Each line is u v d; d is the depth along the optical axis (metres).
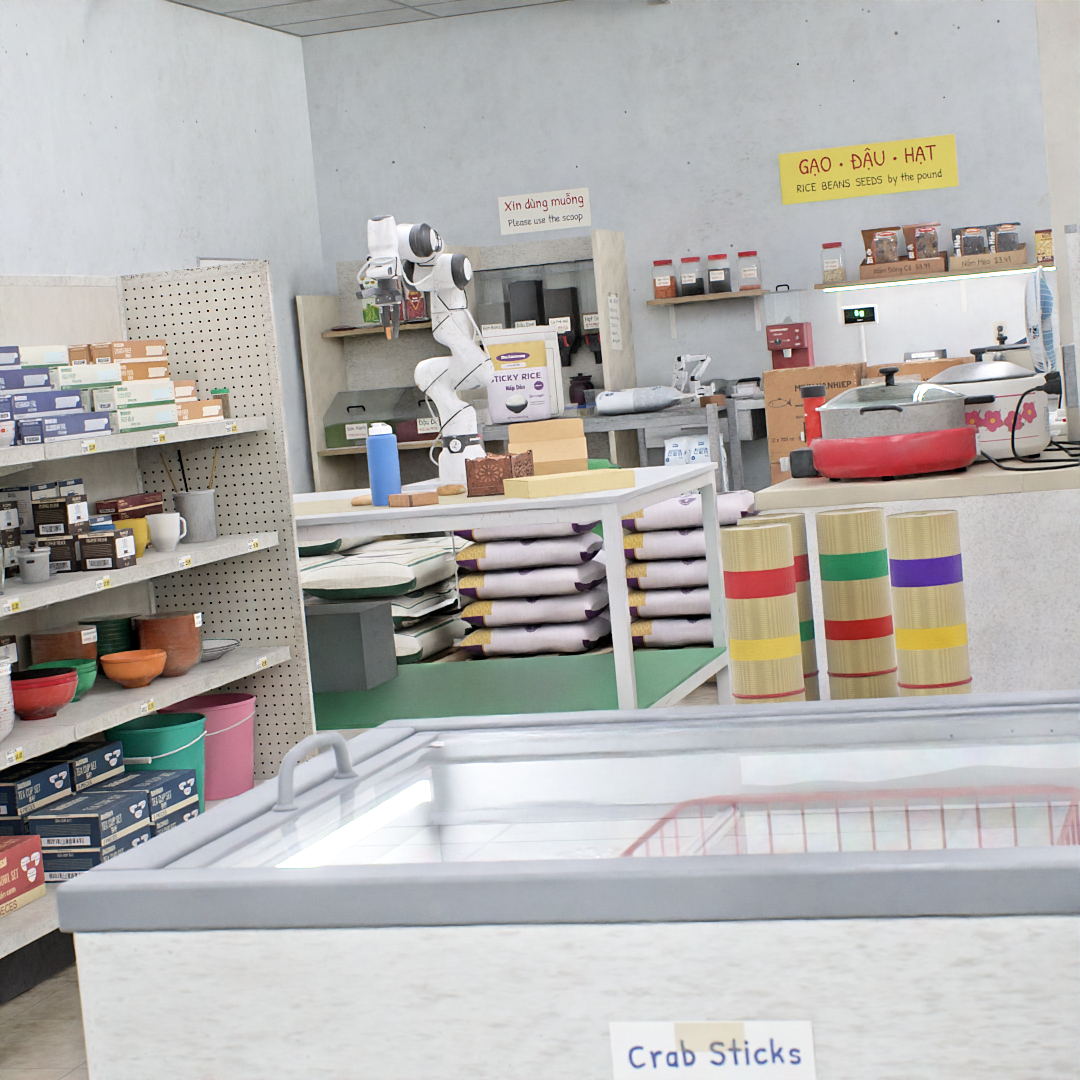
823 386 4.677
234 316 6.130
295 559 6.148
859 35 11.942
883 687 3.544
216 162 11.629
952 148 11.860
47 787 5.260
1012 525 4.277
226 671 5.777
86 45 10.389
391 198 12.736
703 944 1.479
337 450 12.378
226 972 1.576
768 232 12.172
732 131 12.174
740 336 12.267
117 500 5.926
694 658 7.202
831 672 3.570
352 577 8.490
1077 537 4.246
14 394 5.052
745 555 3.400
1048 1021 1.422
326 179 12.831
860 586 3.526
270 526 6.159
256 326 6.115
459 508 6.286
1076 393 4.482
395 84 12.666
